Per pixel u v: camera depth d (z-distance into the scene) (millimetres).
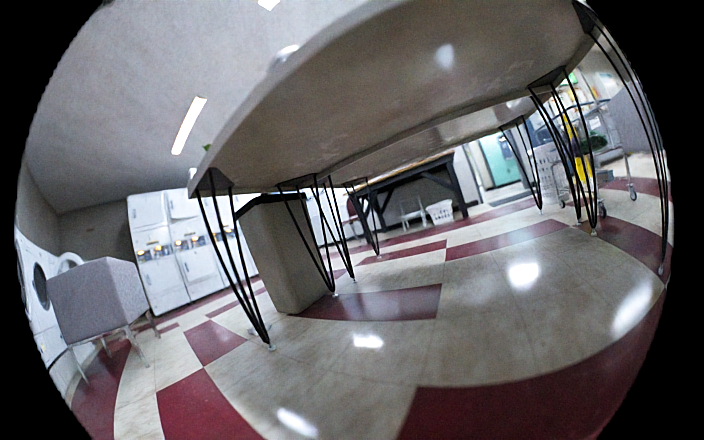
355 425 279
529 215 1151
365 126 737
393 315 744
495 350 329
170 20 440
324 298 1232
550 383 138
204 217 681
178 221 2451
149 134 1476
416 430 221
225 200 3304
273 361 621
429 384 335
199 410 319
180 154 2281
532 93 479
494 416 165
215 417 303
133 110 985
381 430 248
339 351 607
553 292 360
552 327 259
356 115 625
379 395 357
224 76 1417
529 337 291
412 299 819
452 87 527
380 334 639
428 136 1073
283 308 1143
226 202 3315
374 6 186
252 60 1386
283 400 397
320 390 424
